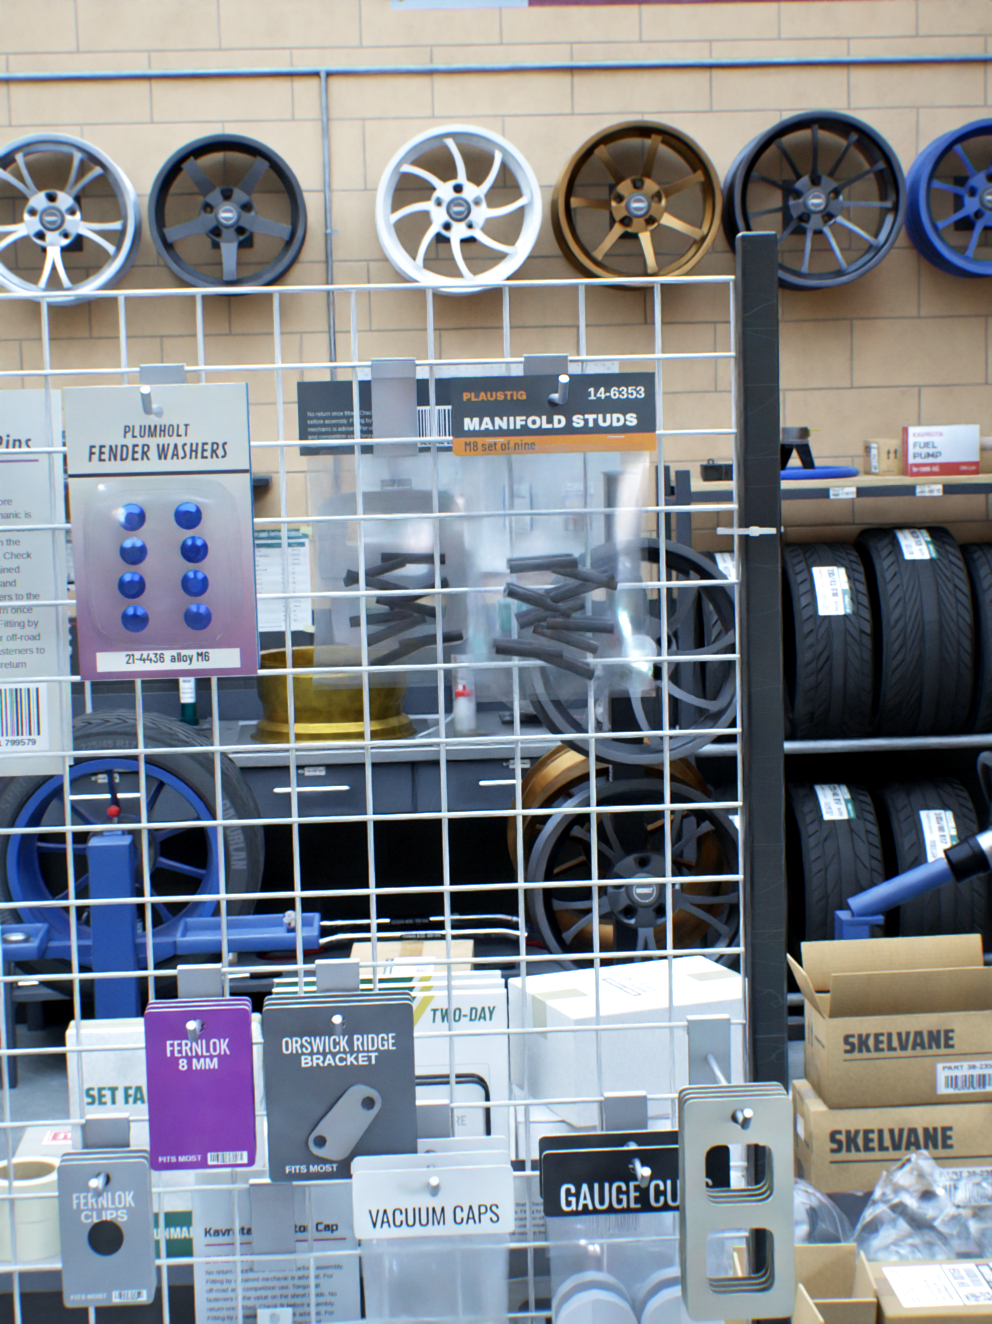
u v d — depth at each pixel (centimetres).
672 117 701.4
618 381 154.2
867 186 706.9
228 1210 168.7
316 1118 160.3
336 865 720.8
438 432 163.2
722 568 667.5
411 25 694.1
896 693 660.5
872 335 712.0
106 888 509.1
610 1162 160.1
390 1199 157.1
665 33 698.6
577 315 706.3
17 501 161.8
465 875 723.4
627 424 154.5
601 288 705.8
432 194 699.9
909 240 709.5
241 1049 159.9
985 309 713.1
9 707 162.0
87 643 155.5
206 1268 168.6
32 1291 293.6
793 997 676.7
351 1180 165.7
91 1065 292.2
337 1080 160.1
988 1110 300.7
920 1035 298.9
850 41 701.9
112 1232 160.8
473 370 703.9
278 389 159.5
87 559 154.2
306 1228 169.0
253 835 522.7
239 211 676.8
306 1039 159.6
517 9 695.4
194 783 519.6
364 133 696.8
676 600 717.6
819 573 664.4
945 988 297.0
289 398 704.2
